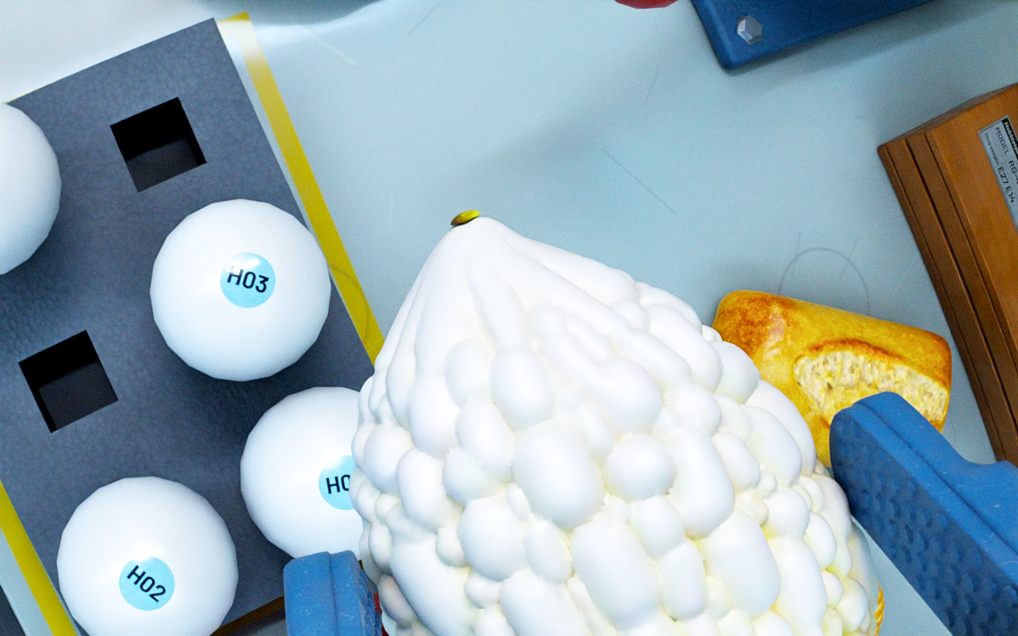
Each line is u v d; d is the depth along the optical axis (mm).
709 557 133
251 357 306
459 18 456
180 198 370
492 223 152
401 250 437
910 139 505
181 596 284
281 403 322
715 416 138
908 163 514
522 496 132
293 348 314
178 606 283
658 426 136
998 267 496
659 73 489
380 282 433
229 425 369
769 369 451
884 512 145
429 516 137
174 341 307
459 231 151
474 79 456
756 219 500
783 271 503
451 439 137
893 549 143
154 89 369
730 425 142
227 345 301
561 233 463
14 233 286
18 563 370
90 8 399
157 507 291
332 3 436
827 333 460
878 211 528
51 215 301
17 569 370
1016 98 514
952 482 129
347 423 310
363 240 432
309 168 426
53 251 352
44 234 302
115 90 364
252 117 382
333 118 432
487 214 452
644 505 131
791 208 508
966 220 493
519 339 139
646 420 135
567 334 139
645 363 140
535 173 461
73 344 378
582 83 474
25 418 343
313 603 130
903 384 474
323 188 428
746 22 488
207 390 367
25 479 341
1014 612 112
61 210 354
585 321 141
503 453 133
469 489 133
